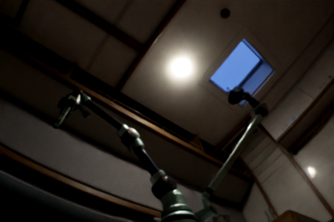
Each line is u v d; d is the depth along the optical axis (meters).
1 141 0.982
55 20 1.506
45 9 1.444
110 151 1.591
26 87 1.320
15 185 0.249
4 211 0.209
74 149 1.346
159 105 2.049
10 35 1.481
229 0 1.607
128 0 1.521
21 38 1.515
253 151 2.409
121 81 1.811
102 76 1.820
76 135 1.469
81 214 0.289
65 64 1.703
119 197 1.294
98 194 1.185
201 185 2.023
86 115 0.811
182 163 1.905
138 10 1.573
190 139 2.310
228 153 2.522
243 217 2.151
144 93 1.962
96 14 1.540
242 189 2.283
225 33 1.757
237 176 2.221
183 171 1.919
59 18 1.504
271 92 2.142
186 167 1.928
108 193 1.262
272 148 2.273
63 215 0.267
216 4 1.616
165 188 0.713
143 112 2.057
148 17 1.613
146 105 2.030
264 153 2.326
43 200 0.263
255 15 1.694
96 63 1.751
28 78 1.320
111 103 1.577
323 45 1.914
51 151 1.196
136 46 1.684
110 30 1.581
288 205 1.807
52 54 1.639
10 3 1.334
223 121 2.253
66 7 1.470
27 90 1.325
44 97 1.382
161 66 1.848
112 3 1.515
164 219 0.610
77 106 0.789
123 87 1.903
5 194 0.227
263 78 2.124
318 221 1.325
